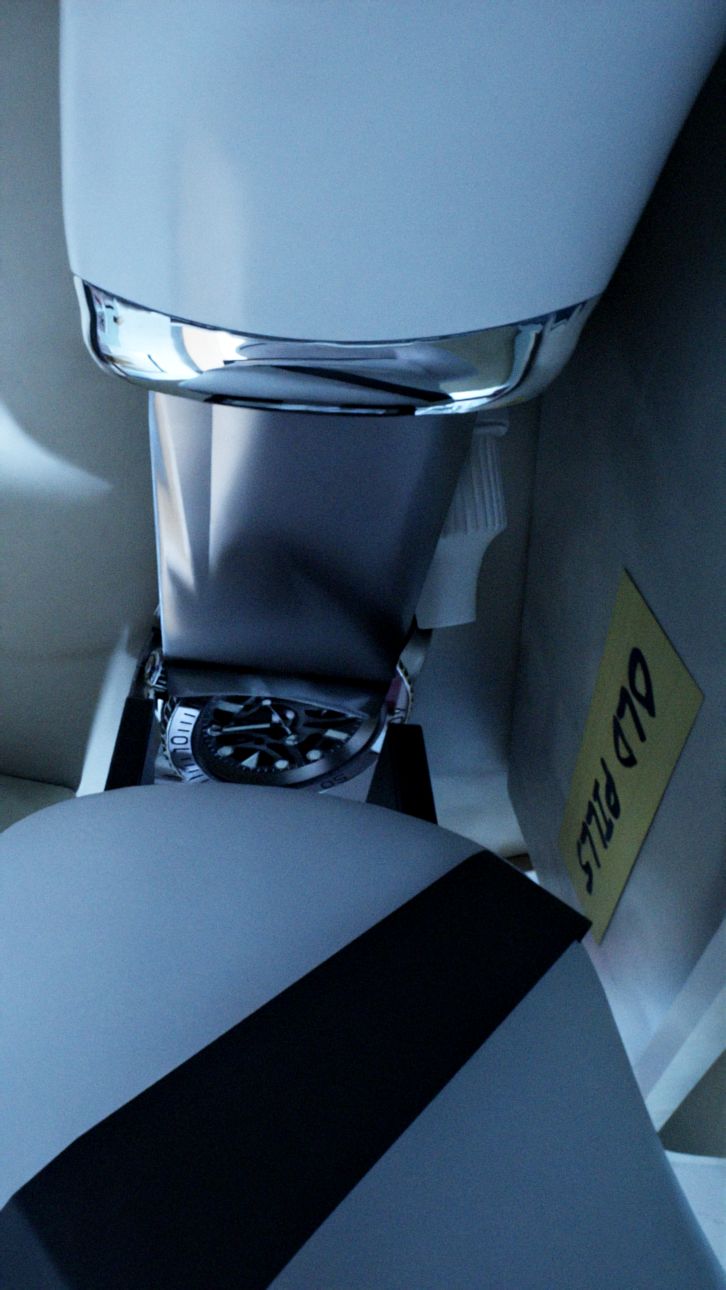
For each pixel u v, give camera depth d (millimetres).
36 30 95
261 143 59
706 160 92
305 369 67
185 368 70
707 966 102
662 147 59
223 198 62
